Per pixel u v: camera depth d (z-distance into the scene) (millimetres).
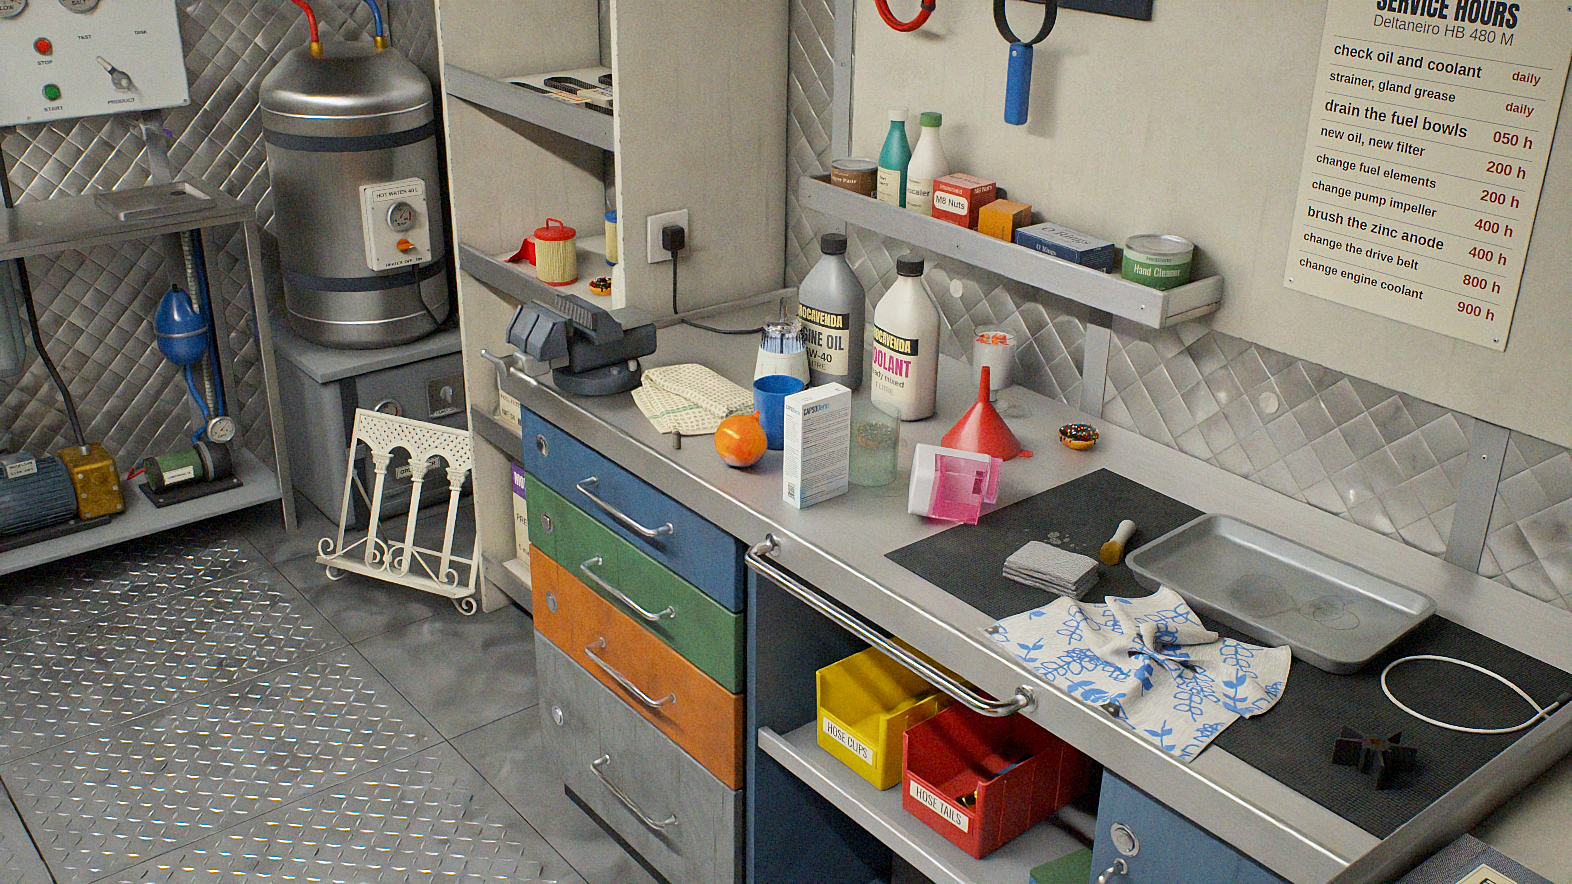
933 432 2215
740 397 2241
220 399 3866
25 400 3585
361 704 3069
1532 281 1693
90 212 3375
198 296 3768
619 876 2609
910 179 2319
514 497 3307
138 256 3642
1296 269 1924
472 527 3787
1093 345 2249
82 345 3627
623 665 2382
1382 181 1802
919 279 2197
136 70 3385
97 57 3289
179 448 3868
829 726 2130
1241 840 1420
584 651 2392
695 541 2113
